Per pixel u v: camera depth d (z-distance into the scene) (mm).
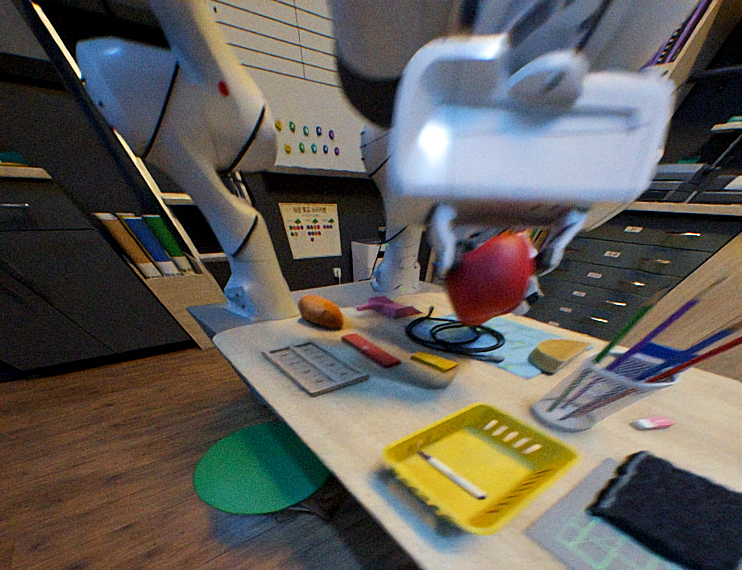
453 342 422
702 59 931
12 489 744
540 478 194
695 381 368
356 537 672
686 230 991
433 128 140
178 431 939
